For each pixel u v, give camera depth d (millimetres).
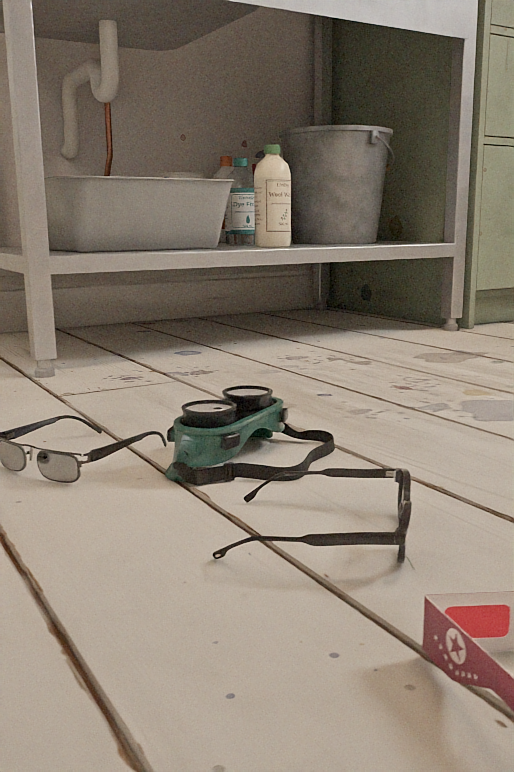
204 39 1886
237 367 1302
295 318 1955
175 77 1866
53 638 458
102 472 761
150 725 378
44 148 1735
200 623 473
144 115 1843
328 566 550
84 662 433
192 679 415
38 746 363
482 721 378
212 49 1902
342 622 473
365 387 1140
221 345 1539
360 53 1931
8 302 1739
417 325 1804
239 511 655
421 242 1732
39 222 1179
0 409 1023
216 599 503
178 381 1210
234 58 1938
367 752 357
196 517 643
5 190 1707
